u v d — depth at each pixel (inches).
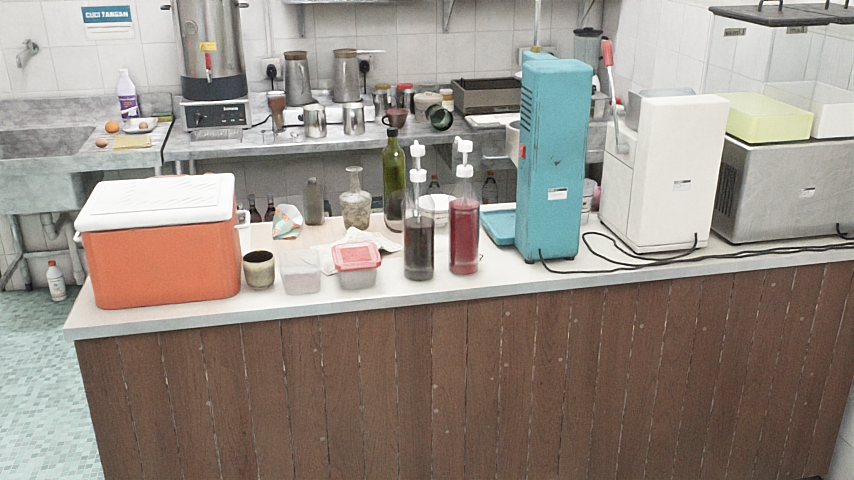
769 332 84.92
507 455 84.25
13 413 113.92
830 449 94.58
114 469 74.67
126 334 68.55
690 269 78.45
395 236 85.65
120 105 140.52
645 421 86.43
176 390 72.60
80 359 69.32
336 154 153.39
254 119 141.73
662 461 89.48
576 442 85.56
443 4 145.92
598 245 83.21
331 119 137.60
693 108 74.55
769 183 79.86
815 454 94.38
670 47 128.32
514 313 76.98
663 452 88.93
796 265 81.09
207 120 132.35
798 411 90.79
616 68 149.14
